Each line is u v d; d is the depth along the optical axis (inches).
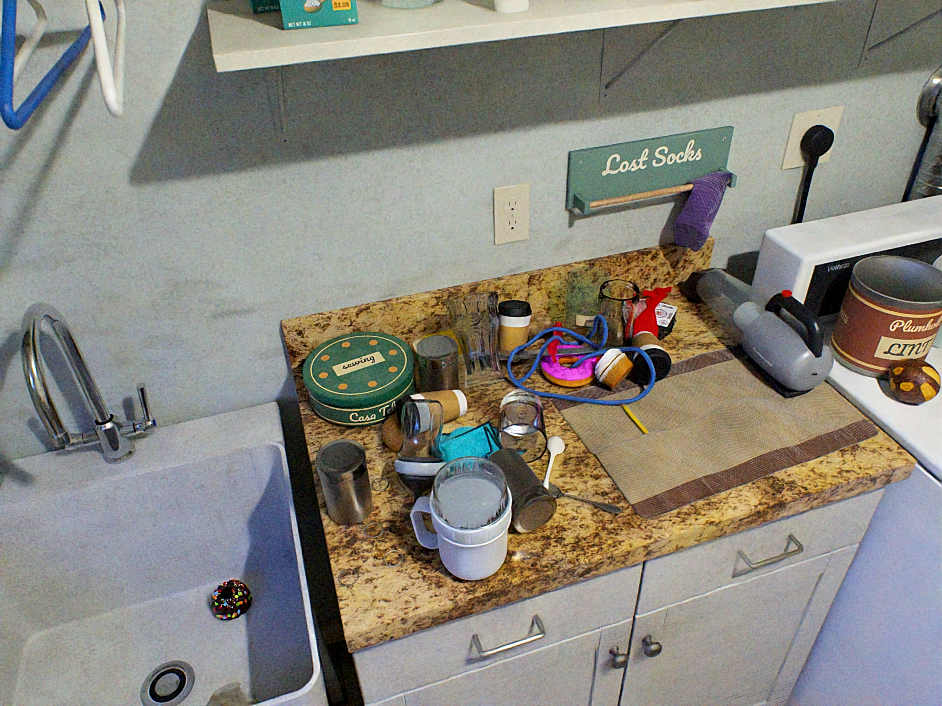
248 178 44.66
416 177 48.16
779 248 52.70
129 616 53.08
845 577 53.45
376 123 45.23
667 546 40.10
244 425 51.52
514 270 55.08
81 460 49.17
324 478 38.82
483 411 48.36
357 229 48.97
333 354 49.80
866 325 48.22
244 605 52.36
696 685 55.42
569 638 44.72
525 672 45.22
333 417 47.22
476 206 50.86
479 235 52.31
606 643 46.38
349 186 47.04
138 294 46.70
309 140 44.51
